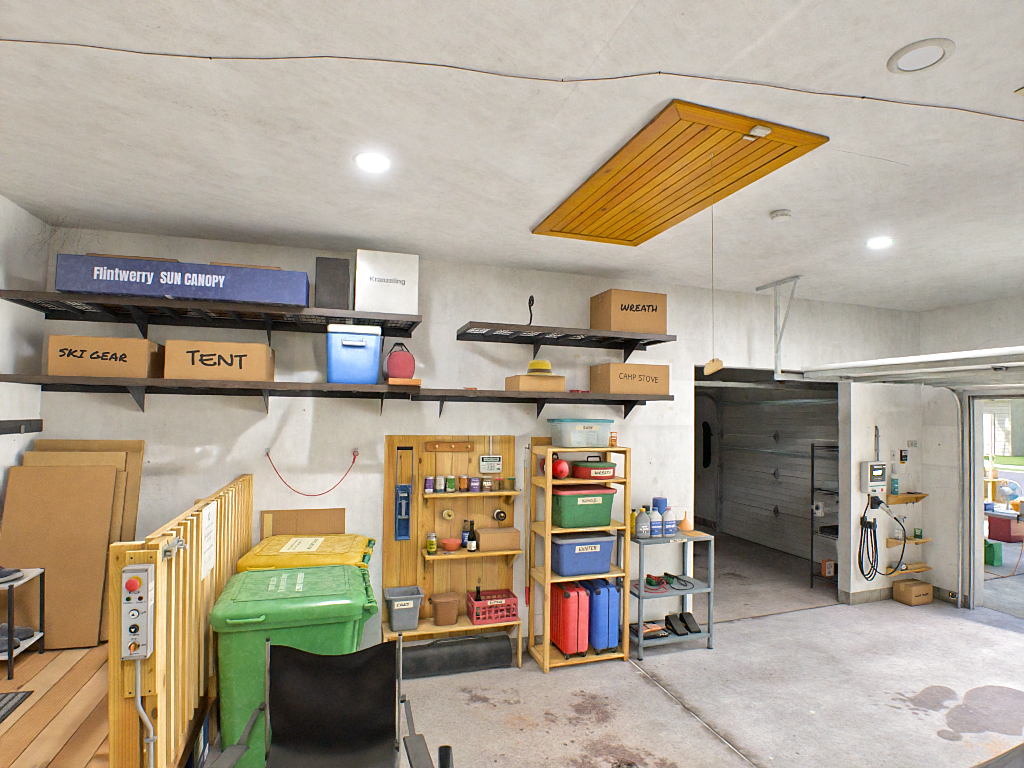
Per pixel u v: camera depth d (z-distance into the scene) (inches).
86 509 117.58
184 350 124.51
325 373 151.16
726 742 120.38
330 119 82.92
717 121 80.56
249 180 105.46
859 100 74.73
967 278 168.80
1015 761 54.02
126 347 121.18
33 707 88.02
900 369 147.20
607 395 159.76
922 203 110.42
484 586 162.51
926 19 58.22
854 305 213.98
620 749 117.79
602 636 159.59
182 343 124.43
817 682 147.65
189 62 68.42
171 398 138.97
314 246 148.95
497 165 98.51
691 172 98.54
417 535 156.90
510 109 79.85
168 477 138.14
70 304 132.38
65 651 109.58
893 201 110.02
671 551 183.84
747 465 320.73
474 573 161.70
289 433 147.72
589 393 157.97
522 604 166.81
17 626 105.07
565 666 157.74
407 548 155.85
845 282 178.75
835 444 262.46
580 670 155.31
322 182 106.49
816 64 67.27
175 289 118.05
